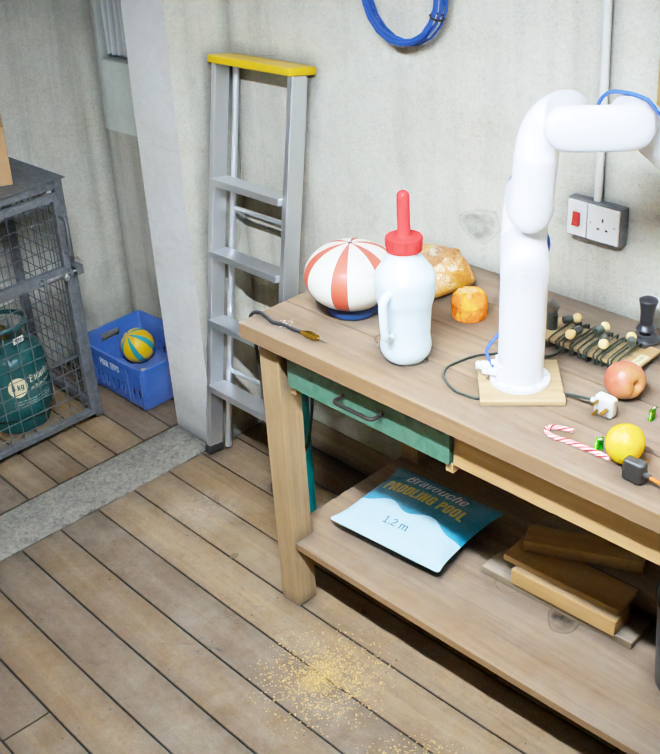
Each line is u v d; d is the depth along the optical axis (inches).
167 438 141.82
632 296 91.02
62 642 107.63
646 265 88.59
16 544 122.75
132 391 149.41
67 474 135.53
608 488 69.94
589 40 83.65
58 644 107.37
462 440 78.95
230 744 94.56
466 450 81.96
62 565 118.98
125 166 153.74
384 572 101.79
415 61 98.85
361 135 108.56
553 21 85.47
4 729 96.97
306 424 116.07
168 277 131.58
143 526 124.86
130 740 95.42
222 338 131.73
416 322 83.99
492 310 94.70
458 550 104.03
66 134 149.20
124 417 147.44
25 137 144.53
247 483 131.58
